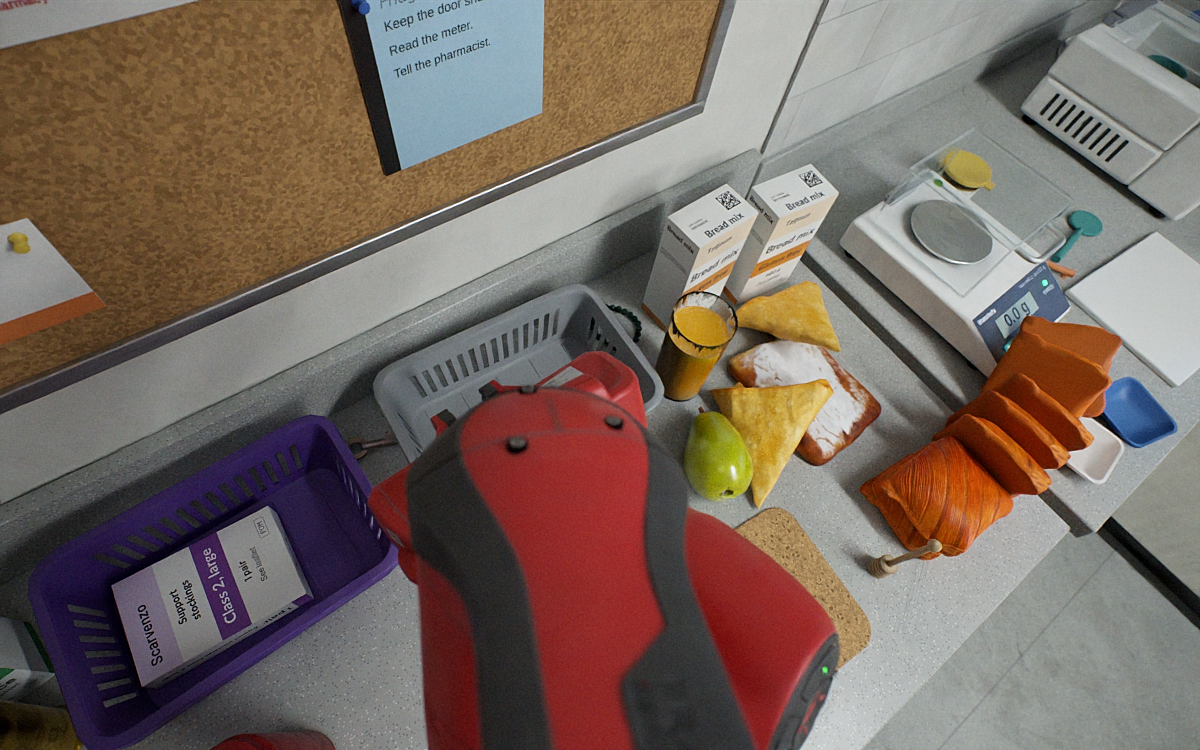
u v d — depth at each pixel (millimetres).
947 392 797
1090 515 725
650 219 789
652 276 748
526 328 774
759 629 254
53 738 491
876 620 641
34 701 537
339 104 424
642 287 823
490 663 148
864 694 605
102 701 495
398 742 548
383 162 481
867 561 671
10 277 380
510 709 138
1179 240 977
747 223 684
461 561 175
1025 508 721
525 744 132
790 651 246
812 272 896
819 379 696
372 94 431
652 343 782
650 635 155
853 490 711
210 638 545
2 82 309
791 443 687
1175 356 845
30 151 338
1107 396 806
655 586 168
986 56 1078
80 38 314
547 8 466
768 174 910
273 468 618
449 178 540
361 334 648
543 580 165
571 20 488
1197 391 832
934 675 1496
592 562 170
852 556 672
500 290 706
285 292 540
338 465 665
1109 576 1666
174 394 552
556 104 549
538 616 157
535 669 145
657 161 735
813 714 269
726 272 761
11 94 315
